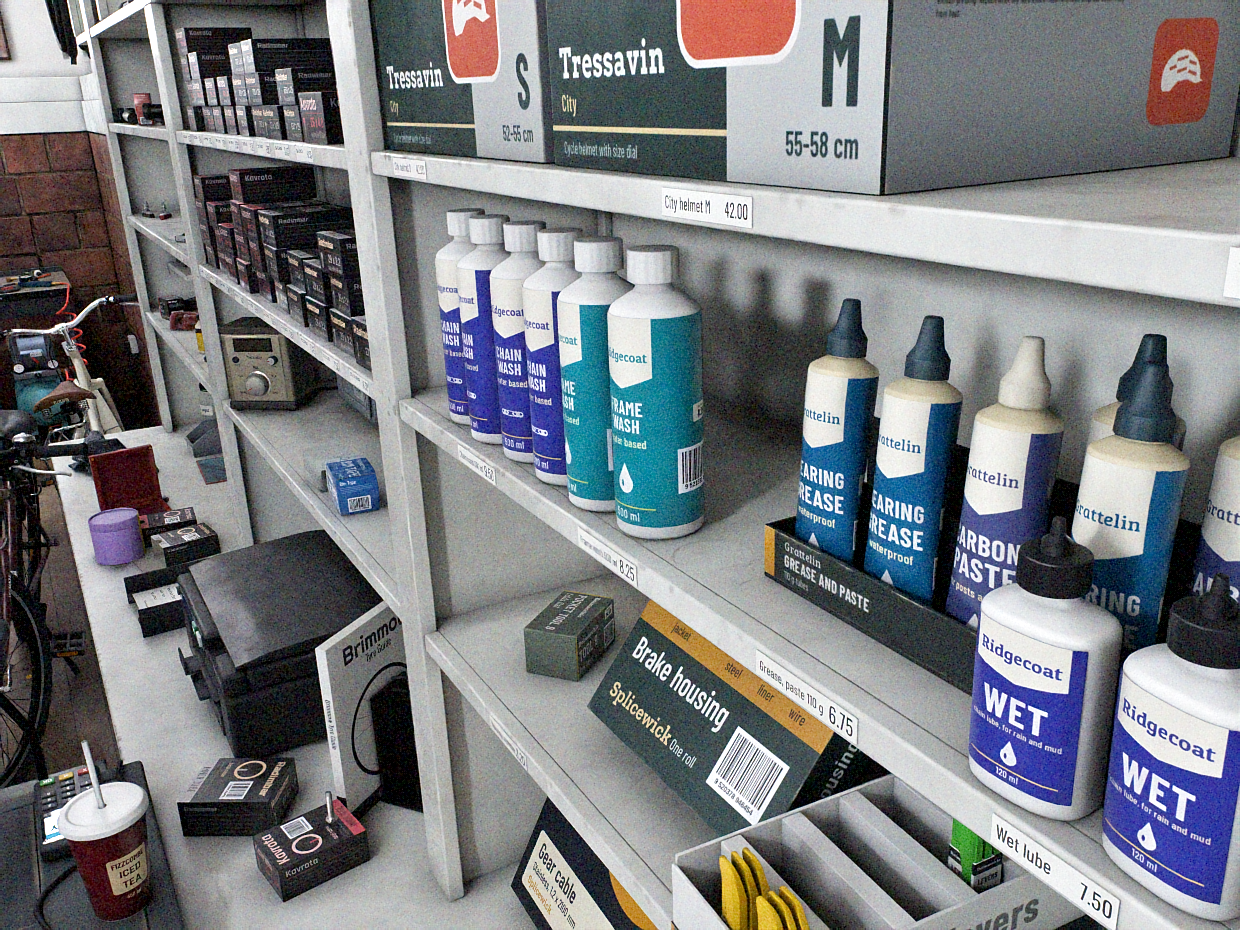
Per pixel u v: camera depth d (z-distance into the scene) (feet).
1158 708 1.301
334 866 4.577
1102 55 1.720
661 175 2.112
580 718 3.441
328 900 4.466
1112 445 1.533
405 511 3.861
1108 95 1.751
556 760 3.232
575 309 2.495
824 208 1.608
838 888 2.340
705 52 1.894
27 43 18.482
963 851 2.302
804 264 3.060
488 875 4.566
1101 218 1.247
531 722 3.430
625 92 2.157
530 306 2.709
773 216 1.718
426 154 3.138
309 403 7.126
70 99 18.854
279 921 4.365
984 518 1.733
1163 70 1.796
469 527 4.085
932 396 1.837
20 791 5.583
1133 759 1.351
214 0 6.446
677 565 2.350
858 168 1.610
